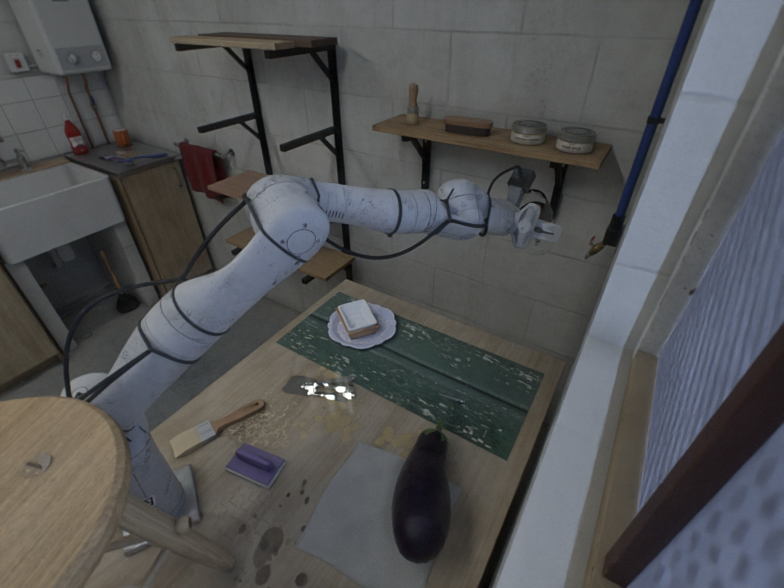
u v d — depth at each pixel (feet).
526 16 3.795
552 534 1.394
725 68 1.387
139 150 8.112
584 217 4.447
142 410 1.871
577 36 3.663
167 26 6.417
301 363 3.568
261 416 3.115
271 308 8.714
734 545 0.705
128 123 8.496
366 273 6.850
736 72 1.378
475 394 3.278
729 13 1.316
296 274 7.979
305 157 6.249
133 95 7.882
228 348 7.729
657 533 0.992
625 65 3.584
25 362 6.861
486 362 3.563
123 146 8.273
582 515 1.445
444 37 4.280
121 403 1.784
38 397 1.501
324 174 6.215
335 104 5.353
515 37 3.930
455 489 2.648
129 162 7.294
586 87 3.825
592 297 4.872
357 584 2.223
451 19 4.155
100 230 8.063
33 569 1.047
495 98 4.317
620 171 4.030
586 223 4.468
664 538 0.988
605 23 3.510
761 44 1.313
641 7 3.333
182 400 6.735
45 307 7.087
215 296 1.668
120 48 7.353
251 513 2.532
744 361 0.951
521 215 2.592
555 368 3.510
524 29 3.856
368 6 4.545
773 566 0.585
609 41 3.558
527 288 5.299
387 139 5.295
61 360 7.413
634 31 3.434
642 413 1.679
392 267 6.444
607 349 2.123
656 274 1.855
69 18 6.734
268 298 9.003
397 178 5.524
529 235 2.591
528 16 3.786
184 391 6.889
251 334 8.047
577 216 4.482
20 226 6.276
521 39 3.912
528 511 1.457
